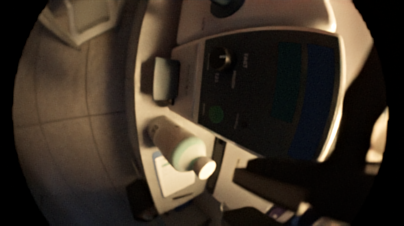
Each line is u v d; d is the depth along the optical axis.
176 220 1.007
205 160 0.159
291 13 0.054
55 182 0.343
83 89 0.618
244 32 0.097
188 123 0.337
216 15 0.116
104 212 0.837
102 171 0.853
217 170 0.447
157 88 0.179
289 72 0.072
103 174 0.862
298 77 0.067
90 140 0.740
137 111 0.229
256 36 0.088
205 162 0.155
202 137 0.397
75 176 0.592
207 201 1.097
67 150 0.543
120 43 0.731
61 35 0.166
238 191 0.362
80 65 0.536
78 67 0.527
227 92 0.127
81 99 0.622
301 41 0.056
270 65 0.085
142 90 0.225
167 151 0.176
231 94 0.123
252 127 0.108
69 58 0.431
